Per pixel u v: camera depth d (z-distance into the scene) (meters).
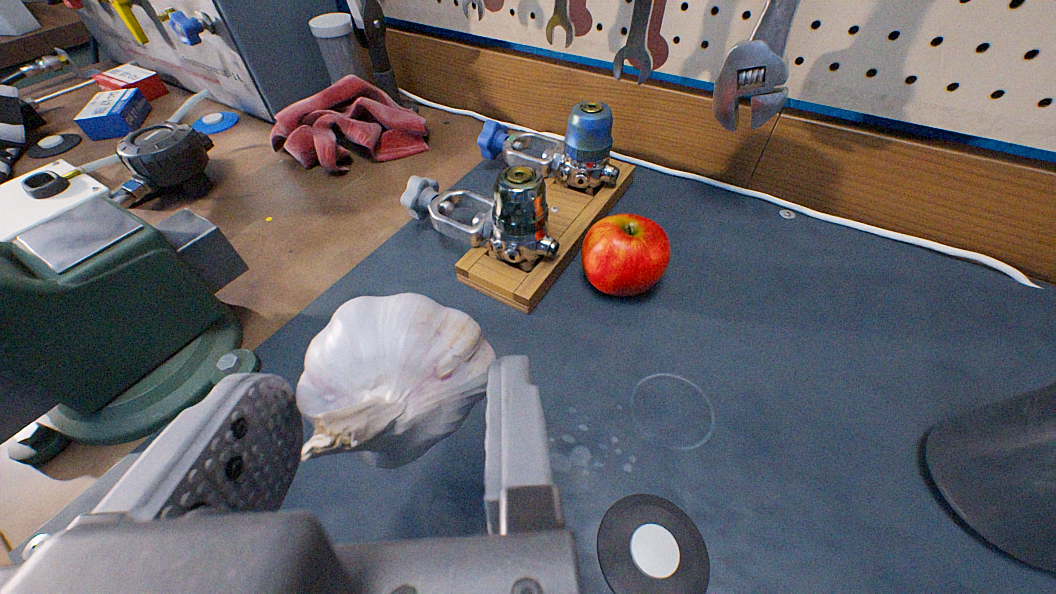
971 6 0.269
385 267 0.380
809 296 0.341
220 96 0.591
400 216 0.432
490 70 0.503
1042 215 0.318
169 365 0.296
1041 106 0.282
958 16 0.275
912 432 0.267
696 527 0.234
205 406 0.103
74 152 0.541
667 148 0.447
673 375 0.299
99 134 0.554
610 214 0.416
